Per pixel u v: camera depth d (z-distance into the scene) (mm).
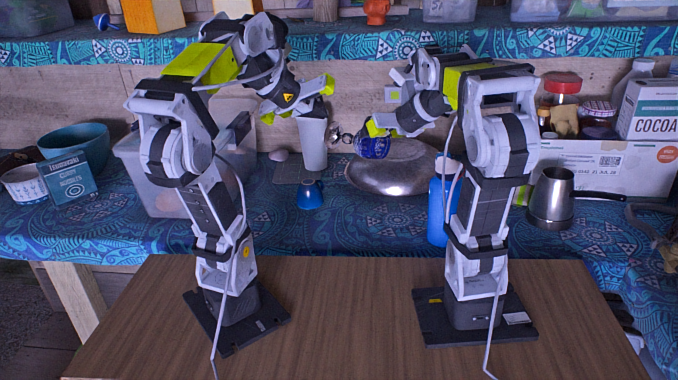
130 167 1357
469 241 667
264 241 996
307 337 736
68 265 1113
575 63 1151
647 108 964
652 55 1072
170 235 1034
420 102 787
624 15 1120
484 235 667
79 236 1049
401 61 1207
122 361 713
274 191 1186
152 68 1315
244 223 711
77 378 691
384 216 1057
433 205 906
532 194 995
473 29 1105
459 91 581
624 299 872
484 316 706
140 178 1290
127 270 1757
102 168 1325
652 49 1065
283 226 1042
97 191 1204
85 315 1202
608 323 730
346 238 990
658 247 811
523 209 1053
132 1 1252
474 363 677
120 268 1757
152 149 573
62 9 1586
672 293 797
